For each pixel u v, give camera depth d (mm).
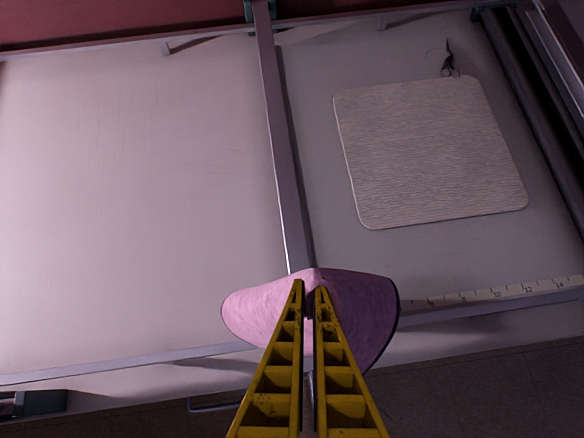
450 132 695
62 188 663
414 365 1381
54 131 711
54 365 549
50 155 690
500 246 612
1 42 771
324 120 713
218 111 724
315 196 651
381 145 685
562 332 559
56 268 606
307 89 743
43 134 709
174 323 571
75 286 595
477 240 616
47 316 577
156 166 678
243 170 673
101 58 782
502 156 674
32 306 583
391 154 678
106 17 756
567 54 681
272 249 615
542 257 604
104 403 529
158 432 1306
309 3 792
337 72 759
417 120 706
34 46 791
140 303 583
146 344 559
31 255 616
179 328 568
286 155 597
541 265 599
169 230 630
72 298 587
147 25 785
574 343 1403
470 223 628
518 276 592
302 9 803
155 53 785
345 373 134
